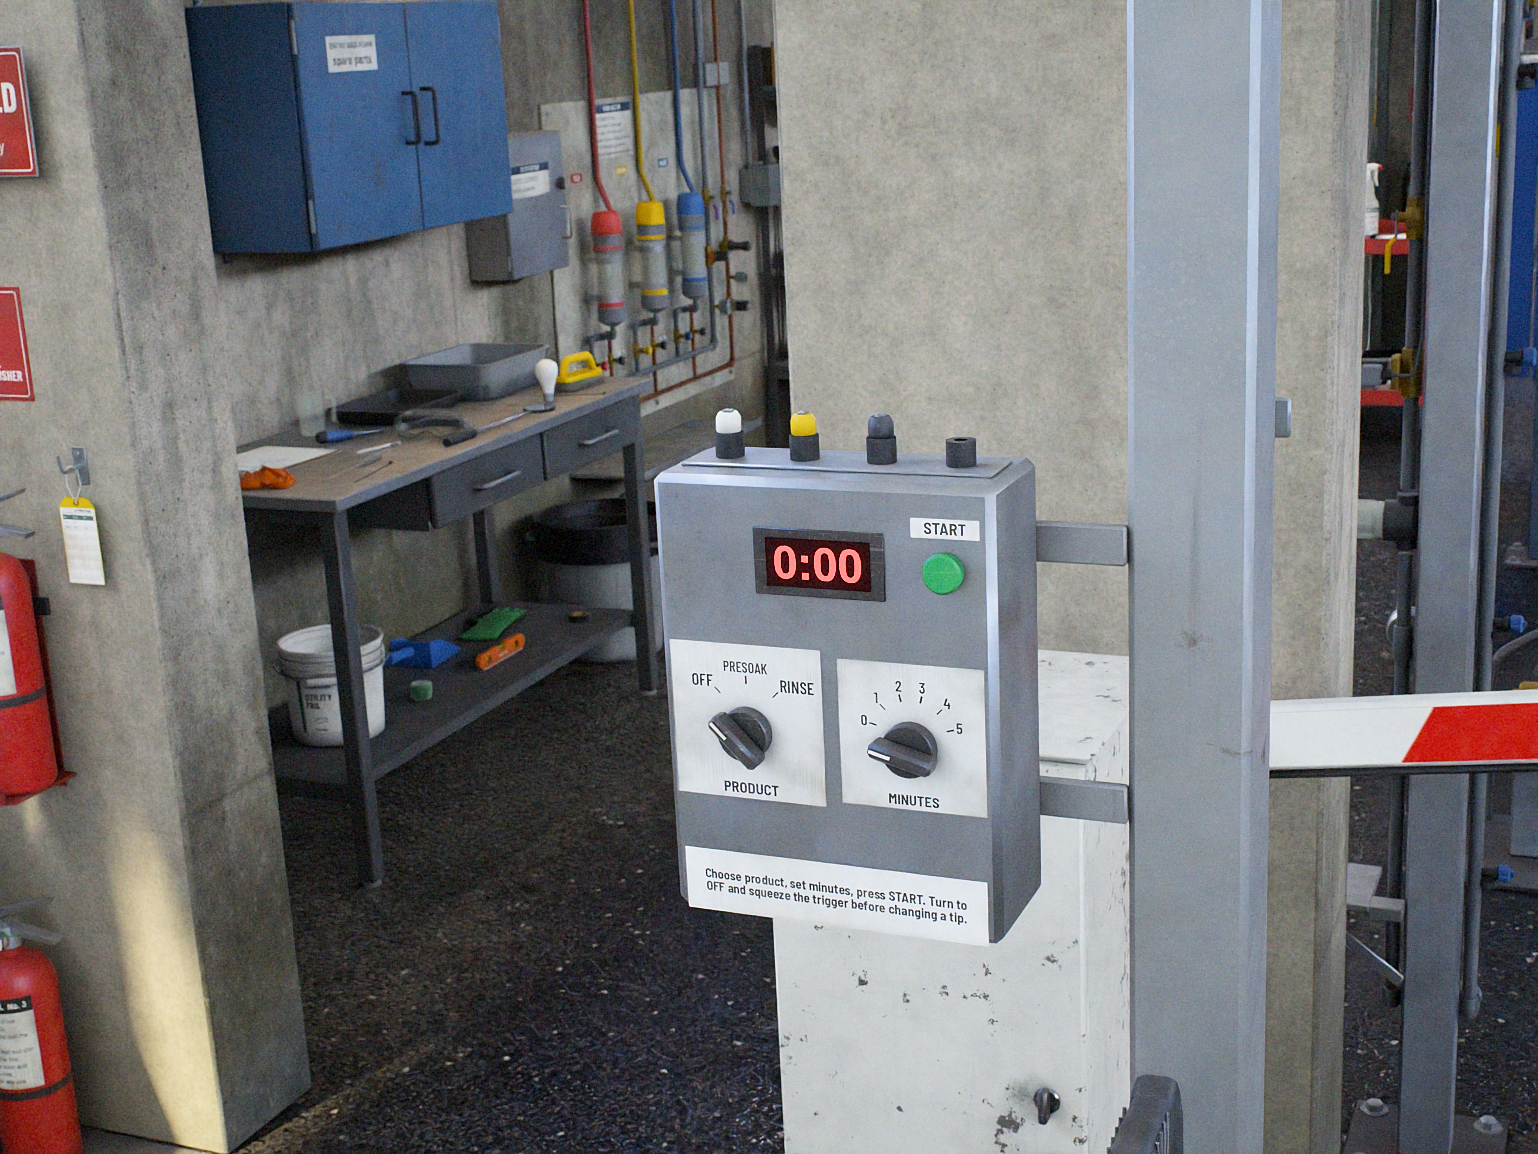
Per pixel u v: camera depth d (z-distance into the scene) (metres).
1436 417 2.972
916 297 2.596
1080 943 2.165
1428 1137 3.264
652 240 6.675
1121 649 2.609
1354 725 2.370
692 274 6.990
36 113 3.072
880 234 2.593
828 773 1.498
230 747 3.424
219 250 4.837
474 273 5.885
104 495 3.213
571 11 6.347
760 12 7.654
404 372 5.619
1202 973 1.541
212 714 3.375
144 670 3.274
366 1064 3.781
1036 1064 2.224
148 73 3.142
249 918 3.499
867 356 2.643
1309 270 2.395
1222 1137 1.570
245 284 4.965
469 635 5.580
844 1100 2.335
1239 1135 1.566
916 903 1.497
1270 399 1.473
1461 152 2.866
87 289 3.120
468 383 5.372
